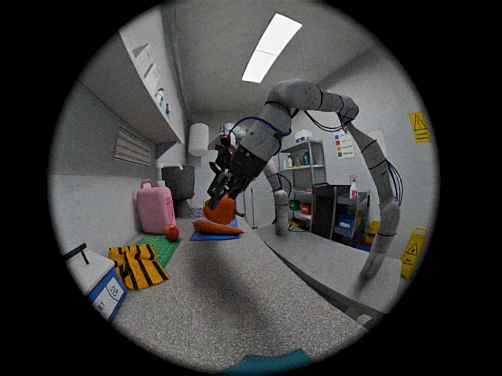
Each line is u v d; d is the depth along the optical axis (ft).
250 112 7.813
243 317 0.351
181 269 0.803
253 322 0.306
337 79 2.703
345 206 3.399
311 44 1.554
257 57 2.790
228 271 0.848
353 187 2.519
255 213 8.049
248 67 3.403
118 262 0.438
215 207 0.886
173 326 0.171
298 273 1.343
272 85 4.773
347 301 0.393
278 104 0.673
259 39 1.824
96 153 0.535
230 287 0.646
